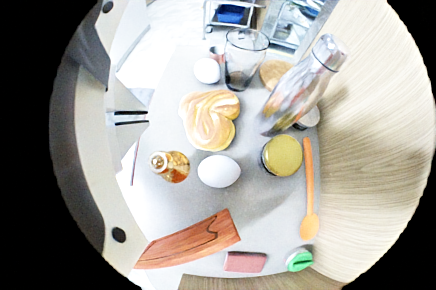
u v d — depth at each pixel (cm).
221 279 17.9
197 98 29.6
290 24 199.6
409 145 9.4
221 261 21.2
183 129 30.9
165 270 16.6
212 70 31.2
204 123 27.3
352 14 18.2
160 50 152.9
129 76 132.3
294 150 27.4
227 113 29.5
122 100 5.4
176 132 30.4
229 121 29.6
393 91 13.1
